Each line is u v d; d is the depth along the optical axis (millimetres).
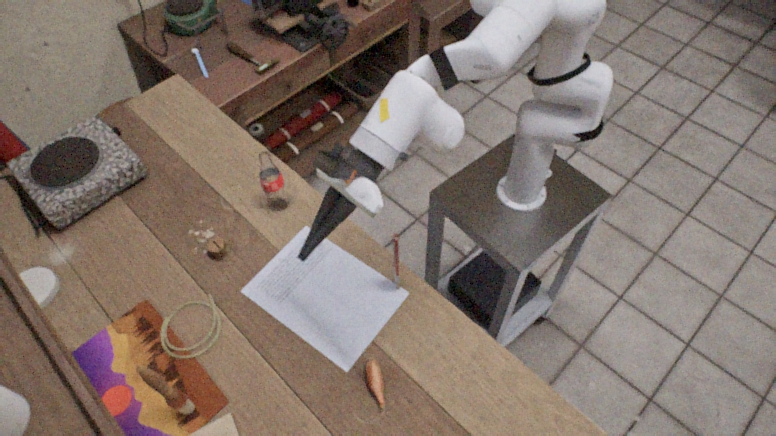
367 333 1063
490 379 1003
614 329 2011
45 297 1107
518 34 815
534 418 959
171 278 1150
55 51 1734
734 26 3103
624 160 2511
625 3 3266
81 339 1071
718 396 1855
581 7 885
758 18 3143
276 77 1665
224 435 951
